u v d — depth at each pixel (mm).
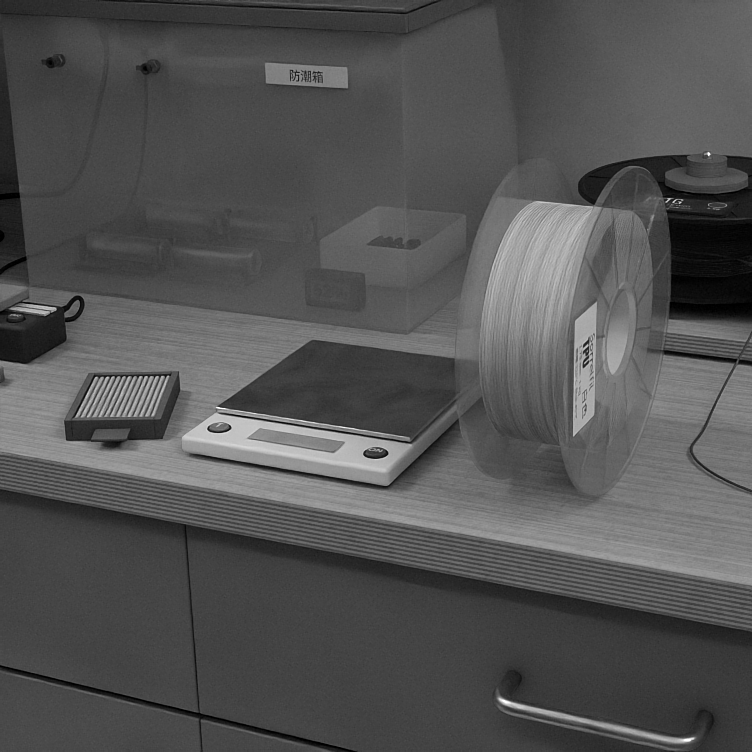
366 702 1089
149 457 1103
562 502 1021
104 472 1088
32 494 1122
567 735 1031
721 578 926
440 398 1132
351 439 1083
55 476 1107
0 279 1477
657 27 1454
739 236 1289
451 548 993
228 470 1080
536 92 1521
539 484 1046
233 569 1098
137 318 1367
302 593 1081
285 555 1076
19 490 1125
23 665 1213
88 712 1201
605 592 959
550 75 1510
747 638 955
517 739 1048
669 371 1222
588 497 1027
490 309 966
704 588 931
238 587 1102
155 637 1148
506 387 973
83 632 1176
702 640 968
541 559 969
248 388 1159
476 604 1026
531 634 1017
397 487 1048
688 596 937
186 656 1142
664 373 1218
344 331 1323
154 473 1078
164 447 1117
